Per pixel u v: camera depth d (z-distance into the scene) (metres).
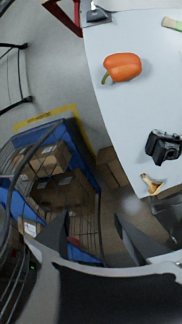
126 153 0.414
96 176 1.225
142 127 0.415
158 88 0.404
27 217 0.195
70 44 0.859
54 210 0.713
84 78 0.986
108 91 0.348
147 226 1.717
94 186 1.055
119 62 0.278
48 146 0.774
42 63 0.782
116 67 0.280
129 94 0.374
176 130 0.465
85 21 0.268
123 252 1.727
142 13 0.326
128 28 0.324
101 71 0.327
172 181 0.520
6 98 0.619
